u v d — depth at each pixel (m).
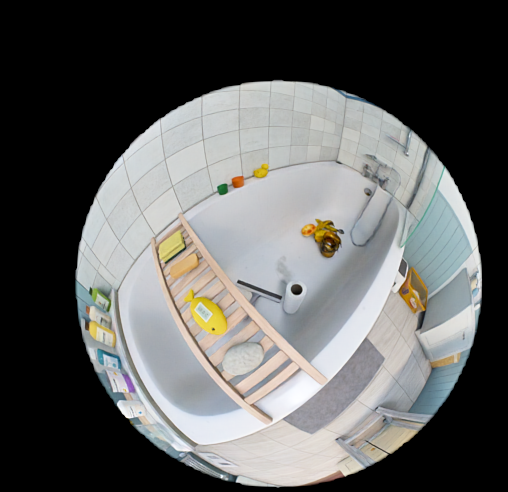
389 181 0.589
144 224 0.319
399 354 0.731
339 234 0.976
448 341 0.283
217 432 0.171
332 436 0.471
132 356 0.217
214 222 0.553
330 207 1.043
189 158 0.267
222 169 0.427
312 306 0.760
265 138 0.387
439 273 0.567
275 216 0.811
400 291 0.922
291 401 0.237
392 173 0.500
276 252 0.890
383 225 0.793
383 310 0.885
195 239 0.365
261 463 0.276
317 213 1.033
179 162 0.249
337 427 0.518
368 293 0.344
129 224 0.241
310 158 0.667
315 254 0.896
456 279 0.309
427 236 0.565
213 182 0.454
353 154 0.637
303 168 0.641
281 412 0.223
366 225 0.952
